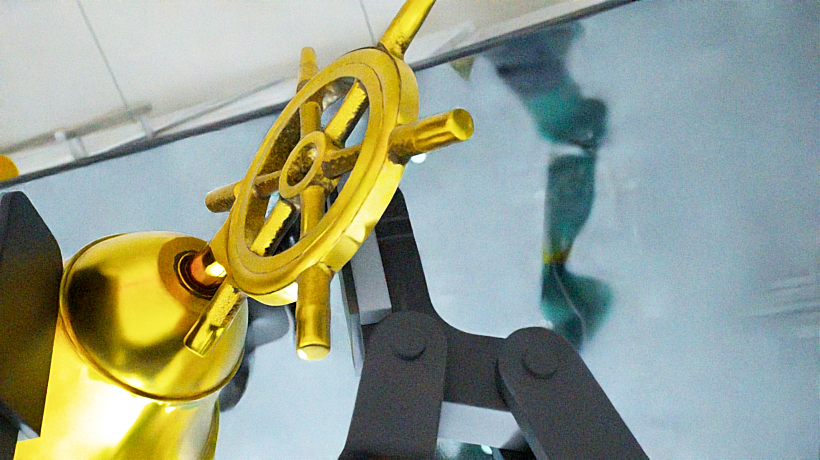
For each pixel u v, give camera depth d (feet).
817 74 1.397
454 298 1.706
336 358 1.830
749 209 1.506
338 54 4.938
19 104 5.541
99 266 0.447
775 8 1.372
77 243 1.851
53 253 0.444
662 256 1.574
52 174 1.793
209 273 0.445
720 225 1.528
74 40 5.275
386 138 0.346
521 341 0.342
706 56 1.419
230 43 5.059
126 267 0.442
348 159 0.370
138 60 5.236
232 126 1.658
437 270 1.689
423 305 0.373
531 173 1.563
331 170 0.384
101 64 5.301
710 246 1.547
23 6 5.258
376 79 0.381
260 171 0.452
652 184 1.523
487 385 0.345
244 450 1.990
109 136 4.294
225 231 0.443
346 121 0.398
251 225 0.434
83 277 0.445
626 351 1.670
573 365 0.335
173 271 0.449
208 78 5.181
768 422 1.665
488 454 1.843
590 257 1.605
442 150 1.582
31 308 0.400
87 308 0.434
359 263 0.373
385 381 0.328
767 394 1.642
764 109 1.434
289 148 0.459
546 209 1.585
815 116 1.423
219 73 5.152
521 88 1.503
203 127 1.701
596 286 1.627
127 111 2.772
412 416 0.318
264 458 1.987
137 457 0.474
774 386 1.632
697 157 1.488
